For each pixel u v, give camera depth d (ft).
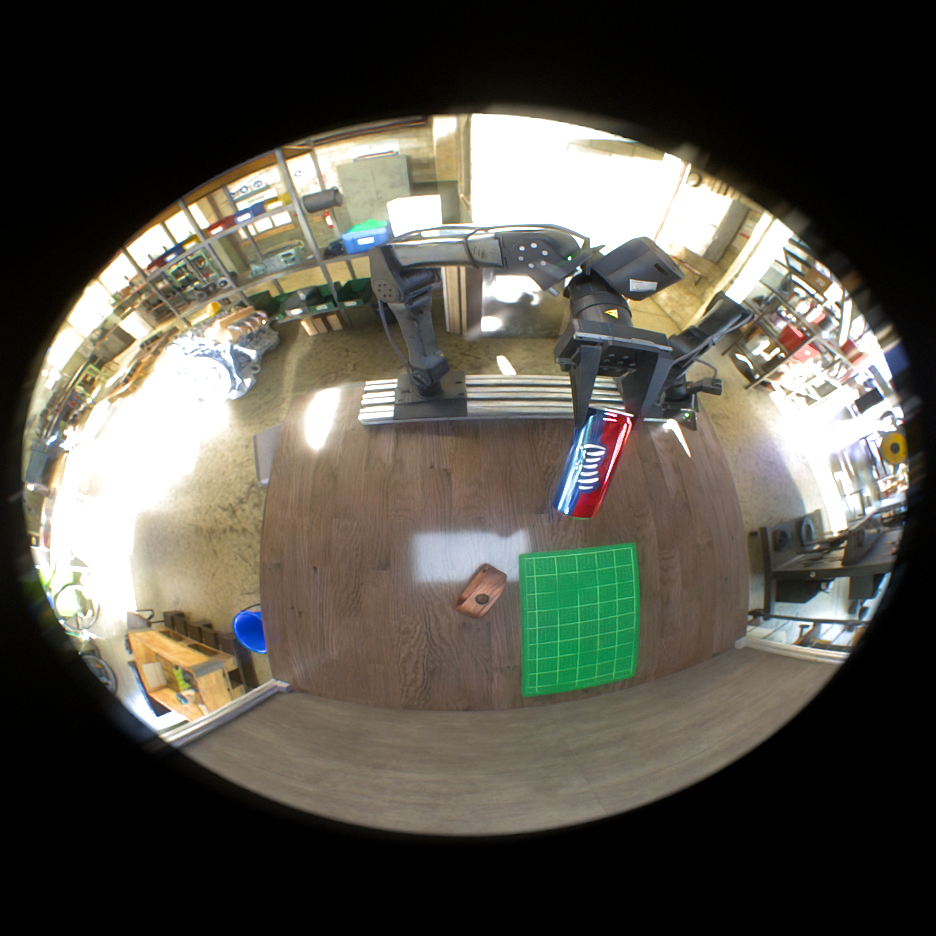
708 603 1.652
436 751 0.868
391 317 6.143
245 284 3.915
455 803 0.361
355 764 0.633
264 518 2.029
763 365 4.898
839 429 5.376
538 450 2.224
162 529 4.305
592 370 0.671
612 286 0.608
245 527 4.394
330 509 2.060
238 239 6.659
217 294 3.986
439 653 1.637
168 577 3.854
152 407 5.957
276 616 1.707
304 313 5.505
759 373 4.939
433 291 5.480
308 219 7.038
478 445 2.247
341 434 2.315
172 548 4.141
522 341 6.027
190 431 5.356
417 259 0.836
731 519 1.934
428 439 2.275
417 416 2.188
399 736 1.020
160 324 9.717
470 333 5.980
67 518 2.804
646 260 0.434
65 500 4.519
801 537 3.353
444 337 6.106
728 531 1.892
